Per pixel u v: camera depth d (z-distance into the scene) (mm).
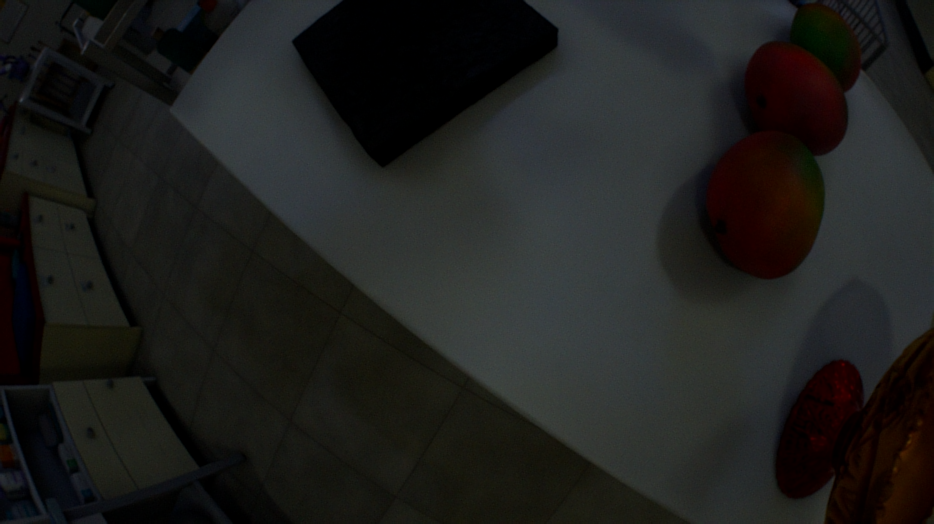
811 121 151
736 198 173
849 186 184
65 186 1472
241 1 737
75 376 1066
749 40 231
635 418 226
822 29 144
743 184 167
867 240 170
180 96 419
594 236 255
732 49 237
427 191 293
